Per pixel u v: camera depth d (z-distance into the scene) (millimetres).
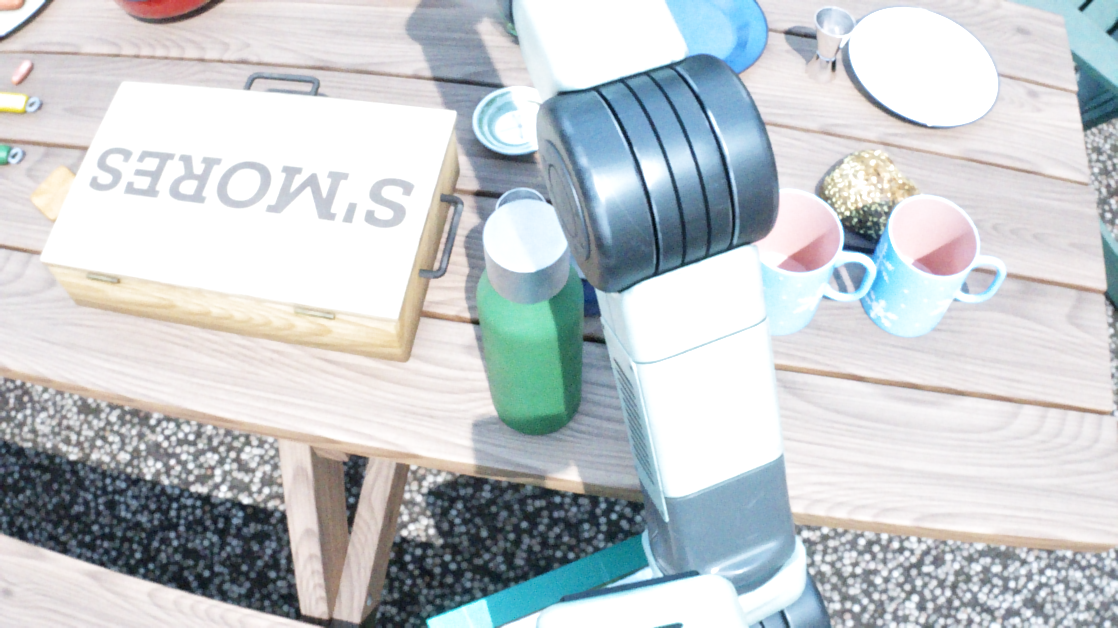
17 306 1054
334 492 1202
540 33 500
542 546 1704
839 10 1156
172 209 1000
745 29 1239
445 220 1102
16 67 1234
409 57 1224
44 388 1819
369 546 1290
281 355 1032
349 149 1035
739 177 474
